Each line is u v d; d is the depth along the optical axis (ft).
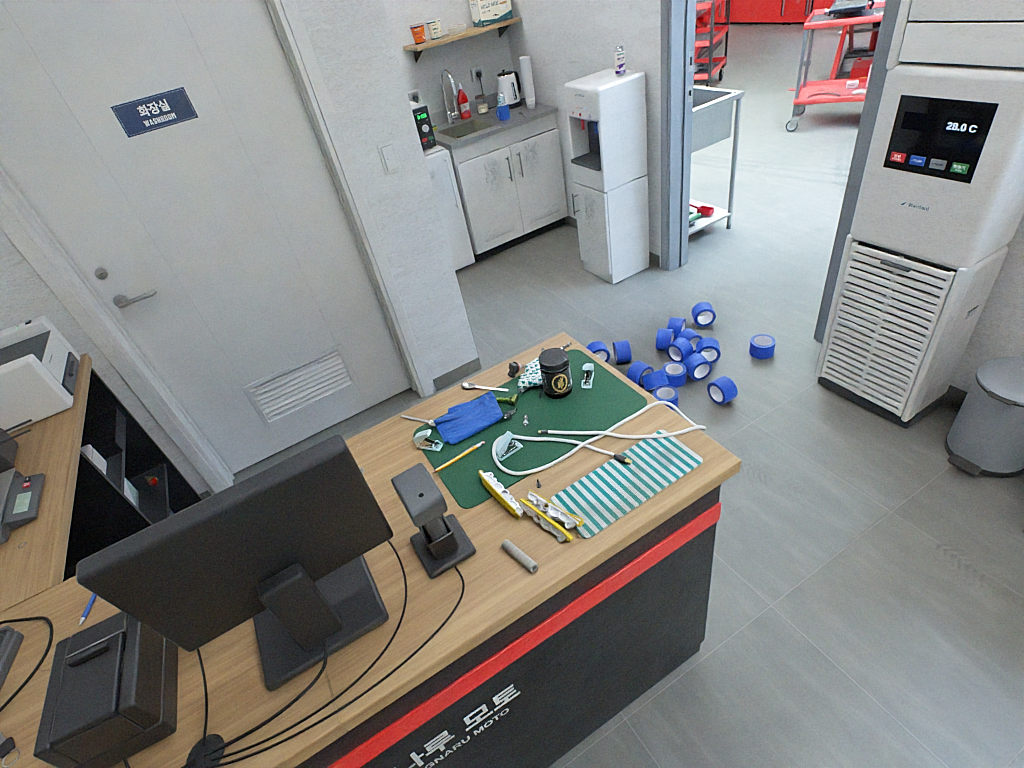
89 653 2.830
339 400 9.211
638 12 9.040
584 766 4.992
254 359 8.141
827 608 5.659
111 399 6.873
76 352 6.392
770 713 5.043
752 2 28.126
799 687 5.161
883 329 6.723
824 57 21.491
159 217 6.688
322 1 6.151
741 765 4.787
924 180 5.600
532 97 12.233
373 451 4.294
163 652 3.092
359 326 8.730
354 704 2.837
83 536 5.722
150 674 2.870
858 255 6.573
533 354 4.889
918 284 6.114
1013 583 5.517
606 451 3.803
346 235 7.924
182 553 2.392
